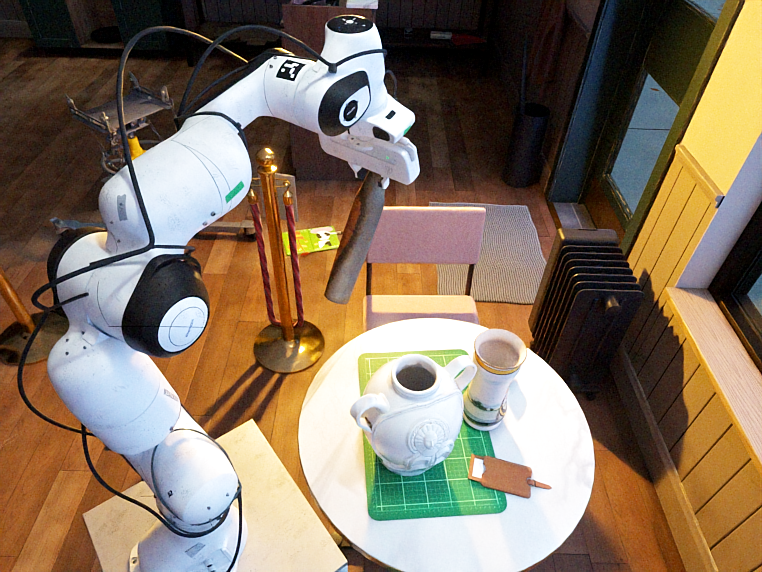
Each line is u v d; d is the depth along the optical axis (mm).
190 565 961
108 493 1903
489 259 2892
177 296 578
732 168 1620
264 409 2174
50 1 4490
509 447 1244
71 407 629
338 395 1337
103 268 593
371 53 771
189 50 4627
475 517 1122
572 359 2105
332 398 1330
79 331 622
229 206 660
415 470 1140
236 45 5129
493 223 3131
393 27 5019
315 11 2745
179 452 782
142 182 578
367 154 962
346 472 1188
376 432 1056
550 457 1228
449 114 4167
